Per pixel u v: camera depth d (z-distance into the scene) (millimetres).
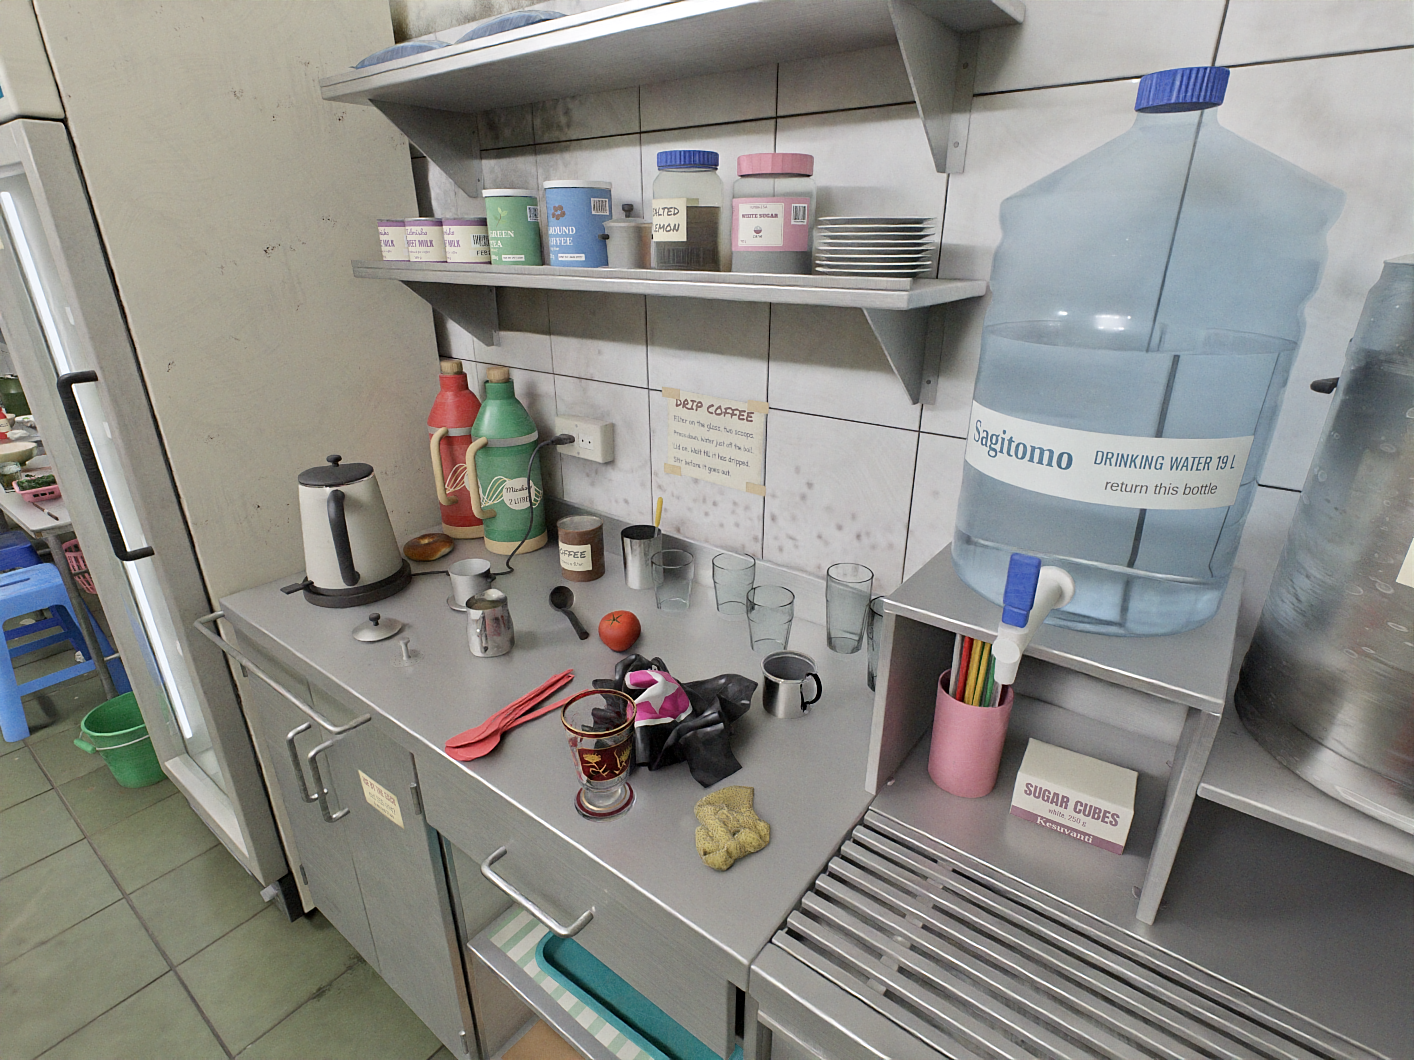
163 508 1218
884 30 800
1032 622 578
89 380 1116
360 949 1430
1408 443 501
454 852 1071
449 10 1287
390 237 1271
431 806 980
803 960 635
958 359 929
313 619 1199
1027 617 543
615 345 1289
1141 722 913
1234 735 652
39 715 2357
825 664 1070
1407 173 640
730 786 825
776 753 886
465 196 1412
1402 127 634
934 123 814
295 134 1244
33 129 992
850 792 824
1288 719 603
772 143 993
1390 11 618
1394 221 654
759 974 624
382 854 1169
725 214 1072
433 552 1408
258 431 1307
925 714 910
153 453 1188
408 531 1598
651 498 1354
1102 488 603
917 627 797
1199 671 606
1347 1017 586
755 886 705
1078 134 779
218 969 1538
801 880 711
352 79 1134
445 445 1434
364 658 1087
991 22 771
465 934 1132
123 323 1120
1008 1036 628
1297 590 596
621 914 753
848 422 1053
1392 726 532
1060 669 956
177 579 1259
